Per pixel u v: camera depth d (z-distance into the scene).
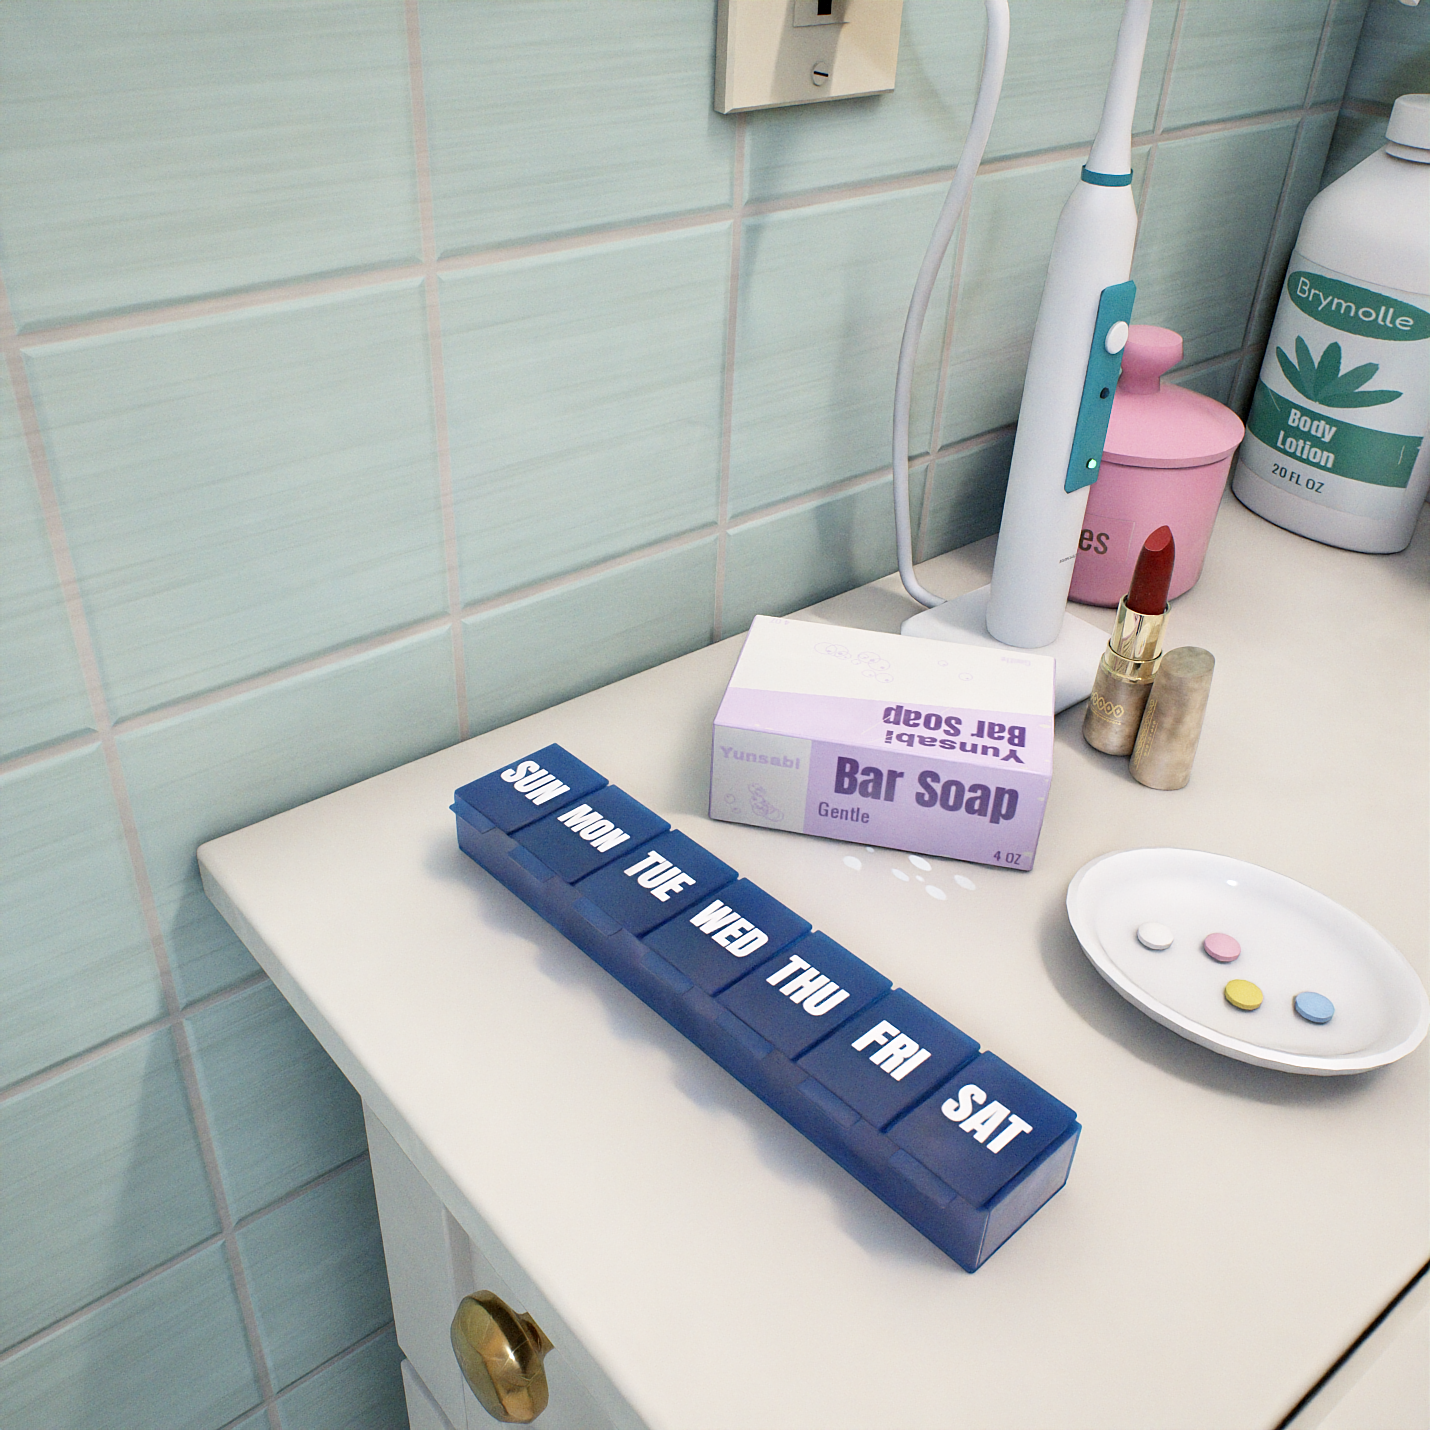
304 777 0.431
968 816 0.411
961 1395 0.283
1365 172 0.555
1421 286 0.542
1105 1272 0.308
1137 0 0.391
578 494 0.450
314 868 0.406
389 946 0.381
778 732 0.409
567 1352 0.300
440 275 0.383
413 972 0.373
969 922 0.399
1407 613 0.561
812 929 0.394
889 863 0.419
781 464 0.504
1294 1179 0.330
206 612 0.384
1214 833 0.438
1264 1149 0.337
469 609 0.442
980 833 0.413
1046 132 0.514
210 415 0.359
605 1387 0.289
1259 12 0.563
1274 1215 0.322
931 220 0.496
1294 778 0.464
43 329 0.324
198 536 0.372
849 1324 0.295
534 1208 0.315
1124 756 0.470
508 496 0.432
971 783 0.404
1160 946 0.384
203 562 0.376
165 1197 0.474
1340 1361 0.299
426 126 0.361
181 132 0.323
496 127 0.373
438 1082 0.343
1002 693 0.431
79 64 0.304
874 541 0.559
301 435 0.378
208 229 0.337
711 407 0.469
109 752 0.384
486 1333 0.347
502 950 0.382
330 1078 0.499
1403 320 0.550
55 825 0.384
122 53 0.308
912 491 0.560
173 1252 0.489
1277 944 0.390
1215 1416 0.282
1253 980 0.378
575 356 0.424
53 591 0.354
